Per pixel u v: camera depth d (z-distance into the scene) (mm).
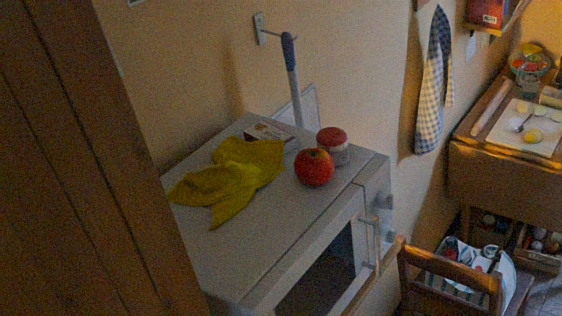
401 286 2219
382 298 2621
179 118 1202
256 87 1389
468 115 2819
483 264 2312
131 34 1044
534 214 2771
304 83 1561
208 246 1029
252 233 1056
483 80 3004
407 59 2097
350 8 1657
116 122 652
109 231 691
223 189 1103
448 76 2206
